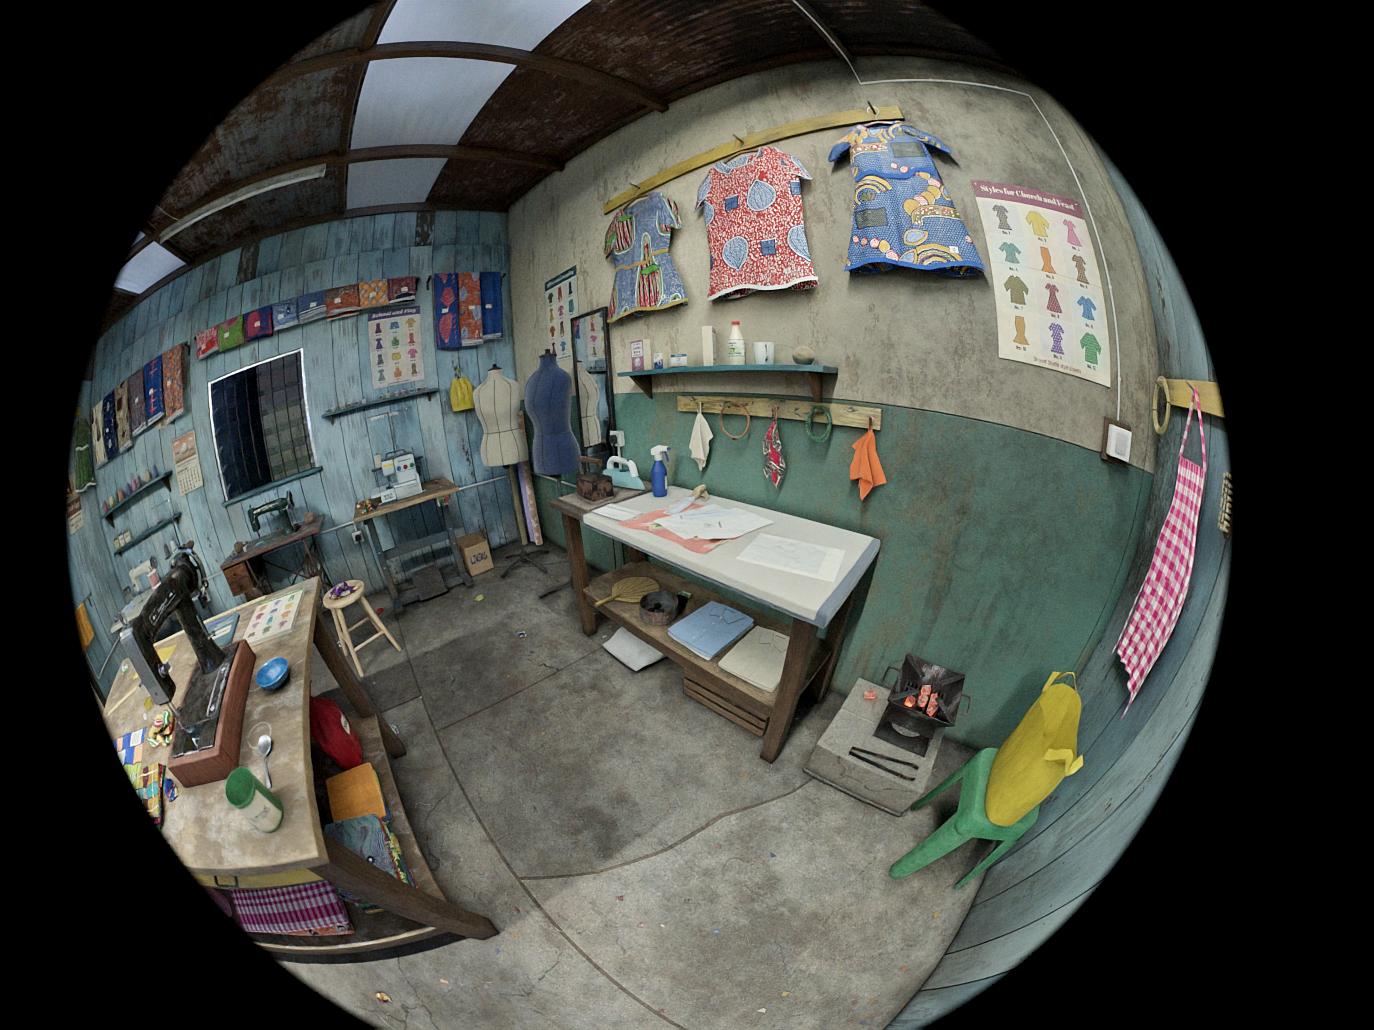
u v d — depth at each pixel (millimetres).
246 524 1481
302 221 1115
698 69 687
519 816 934
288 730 340
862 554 1010
